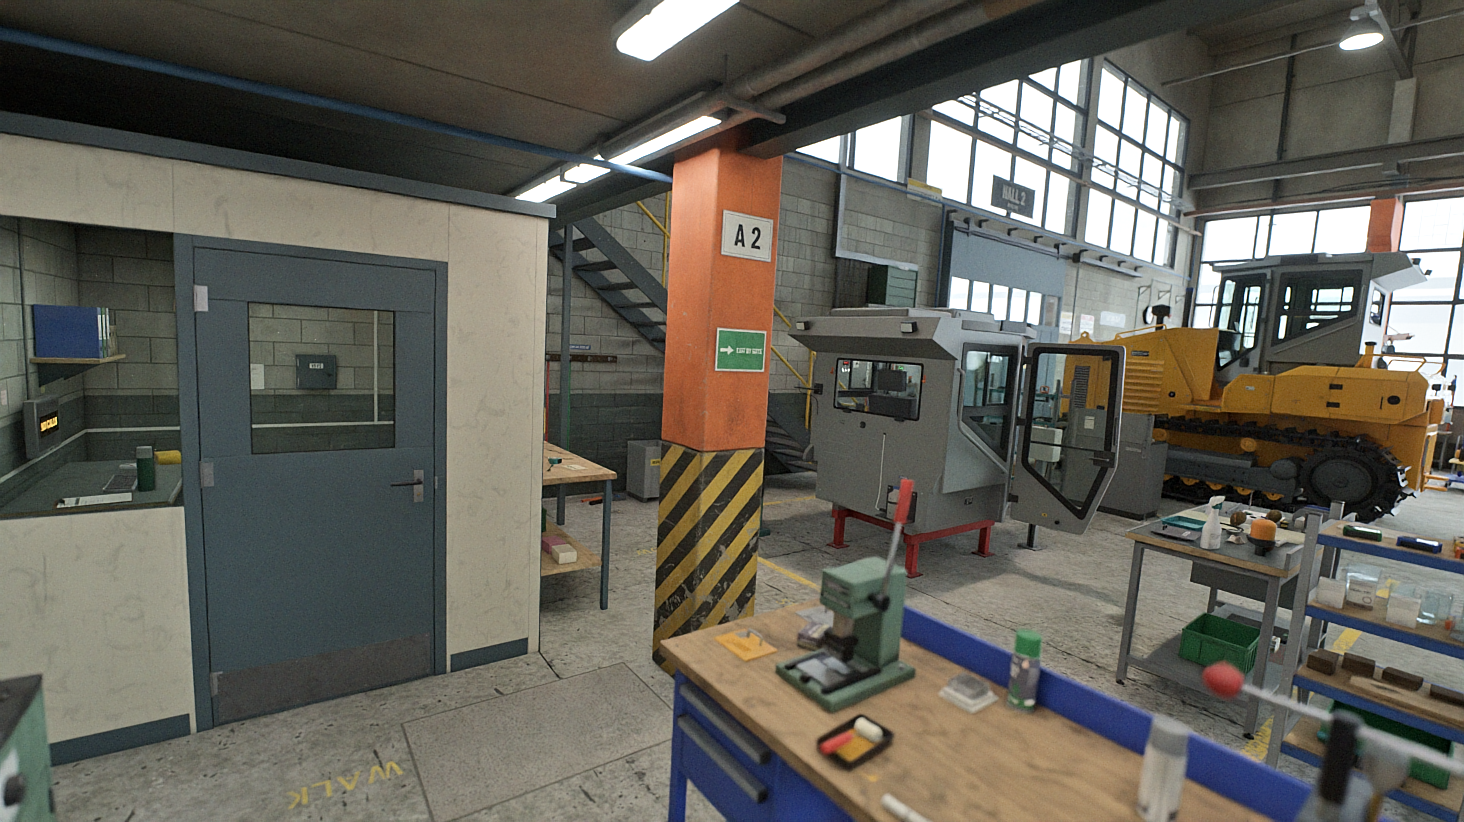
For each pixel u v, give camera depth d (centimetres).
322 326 537.7
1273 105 1520.8
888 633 171.1
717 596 316.5
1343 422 731.3
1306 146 1472.6
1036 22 184.2
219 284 248.0
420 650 311.0
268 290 257.7
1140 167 1442.1
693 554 308.1
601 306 688.0
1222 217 1613.8
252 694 270.8
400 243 284.5
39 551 225.8
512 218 312.4
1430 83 1301.1
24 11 210.2
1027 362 499.3
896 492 493.9
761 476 324.1
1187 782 133.1
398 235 283.6
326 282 269.5
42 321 360.4
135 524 241.3
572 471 394.7
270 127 331.7
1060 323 1287.8
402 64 244.6
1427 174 1310.2
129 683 245.5
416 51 232.4
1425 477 712.6
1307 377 721.8
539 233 321.2
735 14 195.2
